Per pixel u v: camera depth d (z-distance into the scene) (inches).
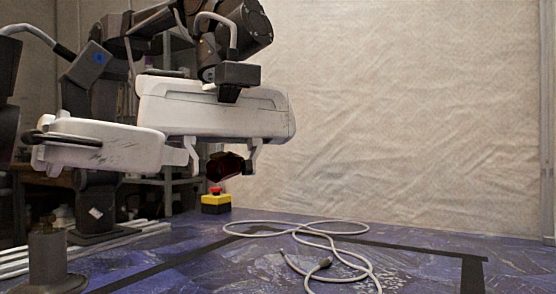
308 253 25.04
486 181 29.62
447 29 31.13
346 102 36.18
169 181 96.04
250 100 17.20
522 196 28.29
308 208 38.59
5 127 10.14
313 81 38.16
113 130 9.58
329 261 22.38
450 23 31.00
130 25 22.32
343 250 25.04
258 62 42.00
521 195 28.33
